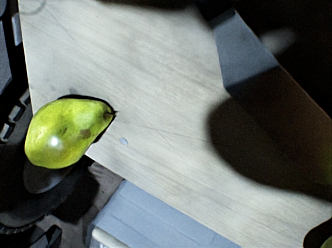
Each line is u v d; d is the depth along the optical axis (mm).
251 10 209
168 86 285
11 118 896
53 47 326
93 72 321
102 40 289
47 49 333
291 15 199
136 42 272
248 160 295
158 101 303
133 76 298
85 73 327
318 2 186
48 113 323
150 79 290
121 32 273
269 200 314
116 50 288
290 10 197
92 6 270
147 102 311
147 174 387
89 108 321
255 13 209
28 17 316
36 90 390
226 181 327
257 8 207
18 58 952
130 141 362
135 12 253
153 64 278
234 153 298
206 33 236
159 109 309
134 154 374
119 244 1220
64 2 281
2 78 768
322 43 200
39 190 1280
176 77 275
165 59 269
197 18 232
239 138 284
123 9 257
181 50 256
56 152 313
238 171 310
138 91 307
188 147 323
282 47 215
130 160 386
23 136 958
